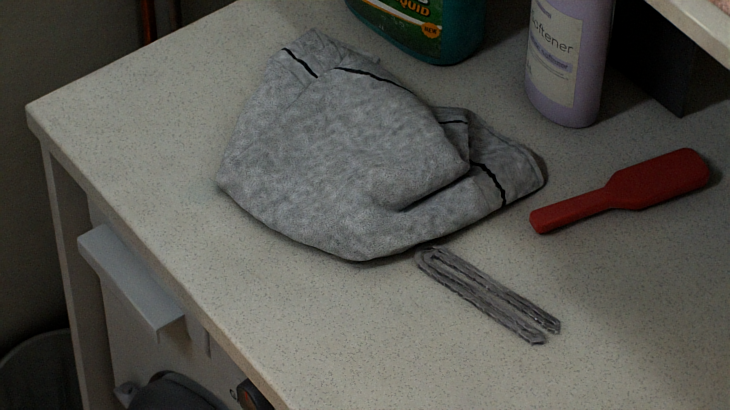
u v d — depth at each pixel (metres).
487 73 2.114
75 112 2.074
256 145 1.990
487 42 2.143
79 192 2.187
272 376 1.860
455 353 1.878
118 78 2.106
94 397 2.441
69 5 2.358
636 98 2.091
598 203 1.972
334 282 1.931
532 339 1.880
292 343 1.884
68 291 2.294
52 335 2.684
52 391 2.747
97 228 2.151
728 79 2.109
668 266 1.947
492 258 1.952
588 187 2.012
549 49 2.004
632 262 1.950
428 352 1.878
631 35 2.066
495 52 2.134
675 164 2.005
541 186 2.012
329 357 1.874
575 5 1.941
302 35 2.128
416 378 1.859
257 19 2.164
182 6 2.479
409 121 1.998
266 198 1.965
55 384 2.742
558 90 2.031
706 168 2.002
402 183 1.943
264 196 1.965
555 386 1.854
